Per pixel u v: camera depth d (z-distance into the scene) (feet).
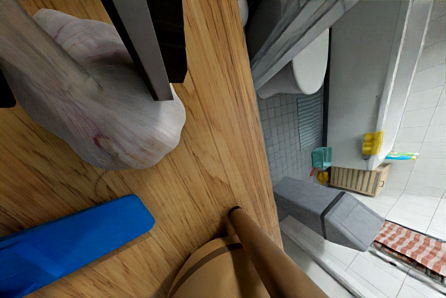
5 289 0.175
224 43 0.268
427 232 3.435
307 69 2.030
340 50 3.636
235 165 0.361
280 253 0.220
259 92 3.143
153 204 0.280
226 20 0.259
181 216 0.320
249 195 0.419
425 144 4.085
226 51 0.274
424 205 4.177
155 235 0.299
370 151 3.907
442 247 2.820
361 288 2.797
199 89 0.267
